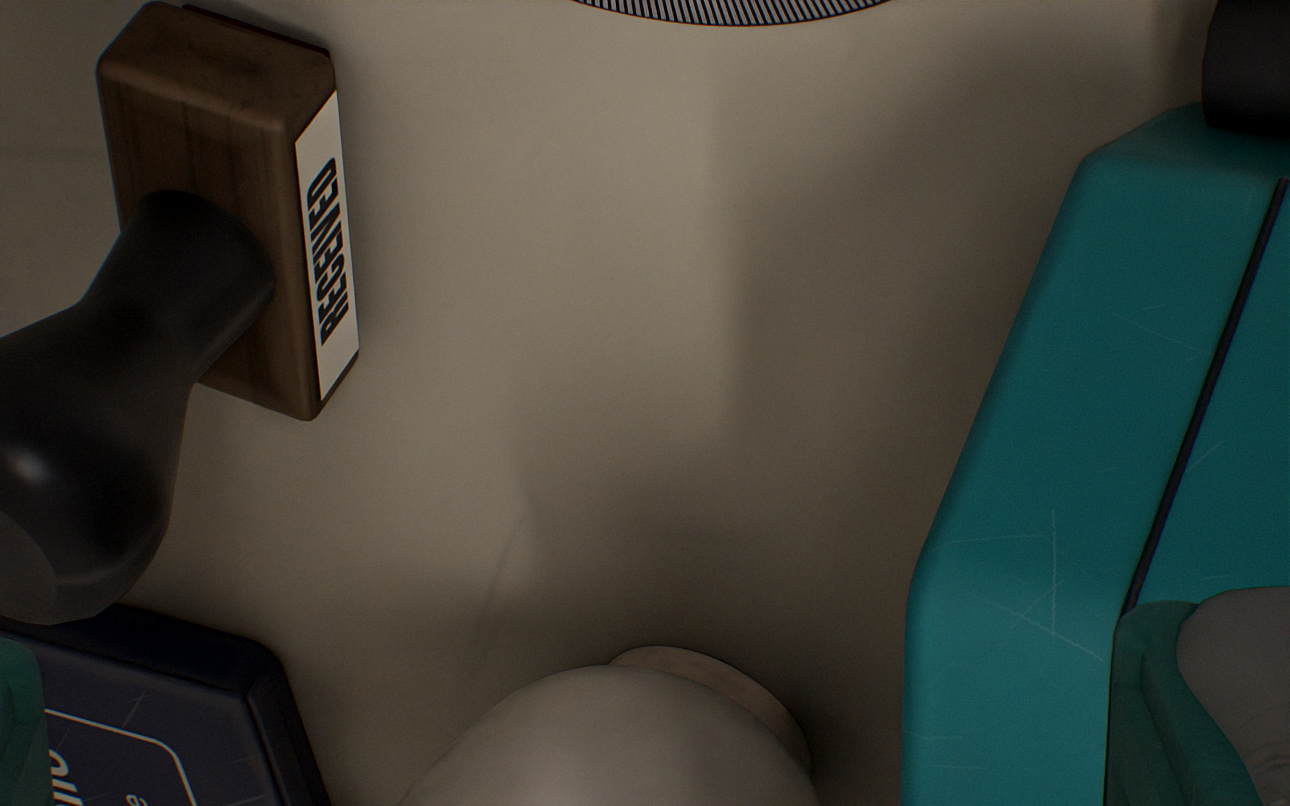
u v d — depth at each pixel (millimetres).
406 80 383
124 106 381
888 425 388
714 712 420
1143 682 114
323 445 441
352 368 427
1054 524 281
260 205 383
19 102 418
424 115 386
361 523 450
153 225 385
